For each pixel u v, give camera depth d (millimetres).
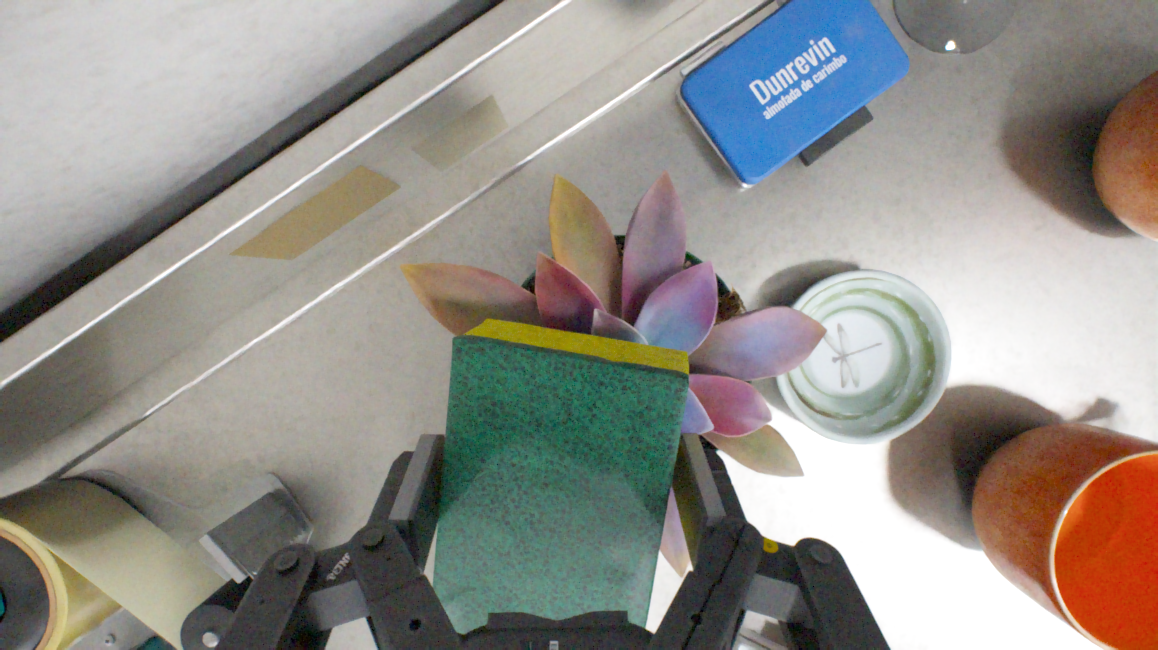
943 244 300
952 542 309
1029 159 297
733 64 278
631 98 297
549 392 148
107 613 289
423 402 307
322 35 194
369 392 307
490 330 163
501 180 298
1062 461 250
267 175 207
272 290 300
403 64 241
